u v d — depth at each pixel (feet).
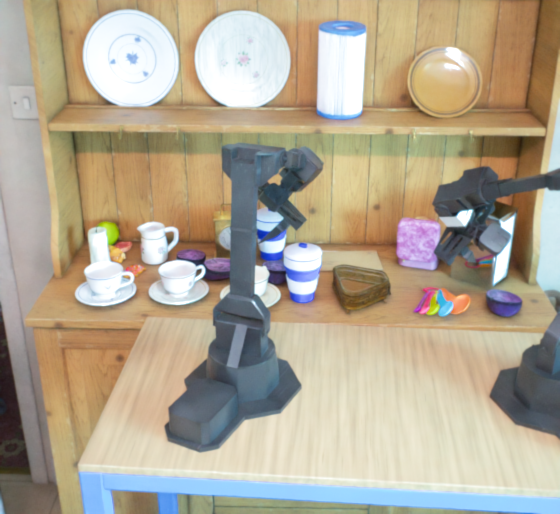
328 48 5.735
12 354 7.536
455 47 6.088
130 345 5.772
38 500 8.019
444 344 5.172
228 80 6.208
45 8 5.750
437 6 5.965
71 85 6.295
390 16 6.005
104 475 4.109
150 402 4.578
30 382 7.664
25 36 6.249
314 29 6.060
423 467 4.075
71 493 6.412
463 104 6.035
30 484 8.233
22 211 6.917
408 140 6.436
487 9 5.966
